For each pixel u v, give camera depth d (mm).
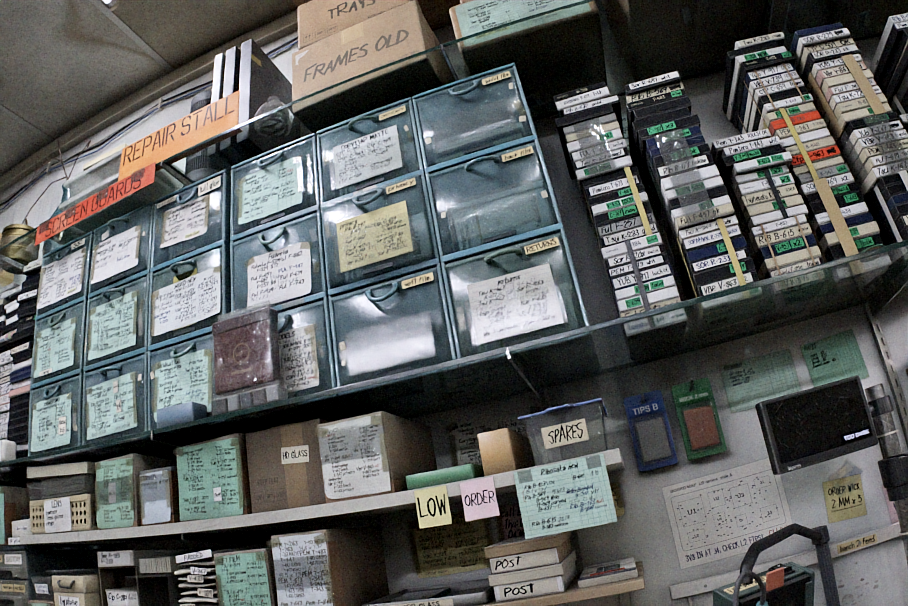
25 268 1248
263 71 1220
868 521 793
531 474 732
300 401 831
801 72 873
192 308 1011
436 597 854
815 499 834
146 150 1130
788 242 769
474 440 1041
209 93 1305
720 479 894
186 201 1086
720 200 797
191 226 1075
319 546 795
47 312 1157
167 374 987
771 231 783
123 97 1726
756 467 880
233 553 833
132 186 1098
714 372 949
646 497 924
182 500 898
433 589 927
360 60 1036
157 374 994
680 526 891
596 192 905
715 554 860
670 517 901
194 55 1643
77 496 961
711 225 793
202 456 911
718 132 1071
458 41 946
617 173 902
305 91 1061
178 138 1105
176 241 1073
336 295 930
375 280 909
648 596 873
